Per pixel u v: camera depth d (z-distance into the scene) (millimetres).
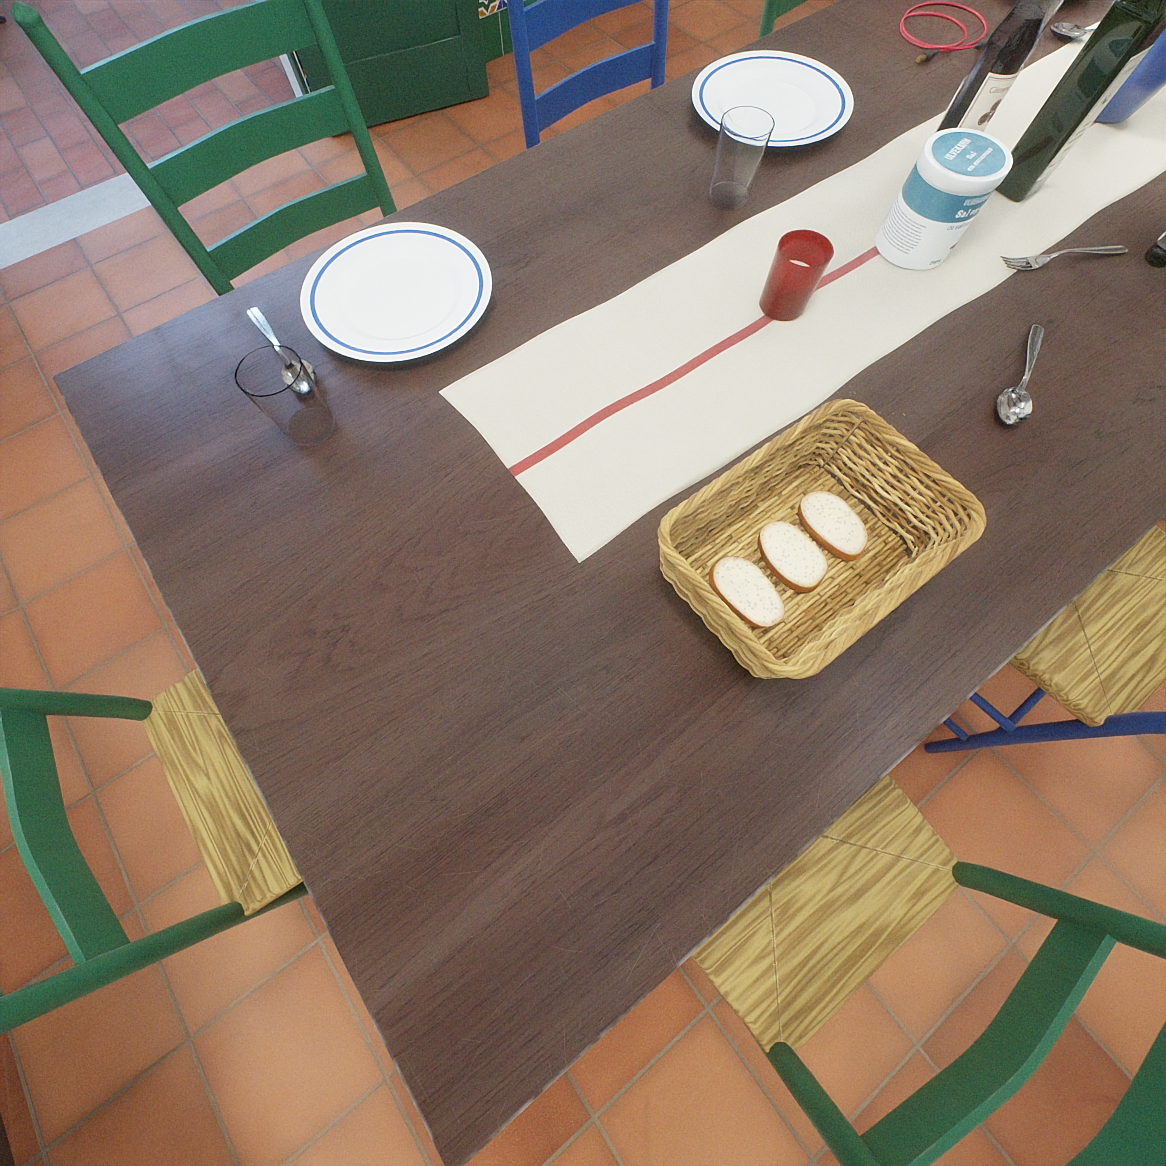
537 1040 408
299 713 500
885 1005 1026
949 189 603
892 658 511
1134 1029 1007
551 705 499
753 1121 966
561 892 444
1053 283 684
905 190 646
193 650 524
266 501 584
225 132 801
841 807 464
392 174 1944
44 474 1494
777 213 738
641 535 562
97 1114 984
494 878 448
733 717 493
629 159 786
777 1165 944
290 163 1975
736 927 690
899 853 718
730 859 451
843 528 540
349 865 453
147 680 1277
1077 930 540
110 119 707
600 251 717
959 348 647
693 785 472
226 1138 969
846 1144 488
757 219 734
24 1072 1008
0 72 2219
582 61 2186
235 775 767
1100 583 854
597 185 766
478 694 504
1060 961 529
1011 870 1105
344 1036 1021
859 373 636
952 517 492
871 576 537
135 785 1191
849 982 667
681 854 452
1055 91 646
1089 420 607
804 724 490
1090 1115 963
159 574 554
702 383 633
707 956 679
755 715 493
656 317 672
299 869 453
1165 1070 412
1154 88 749
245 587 547
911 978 1041
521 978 422
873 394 624
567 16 962
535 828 461
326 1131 970
